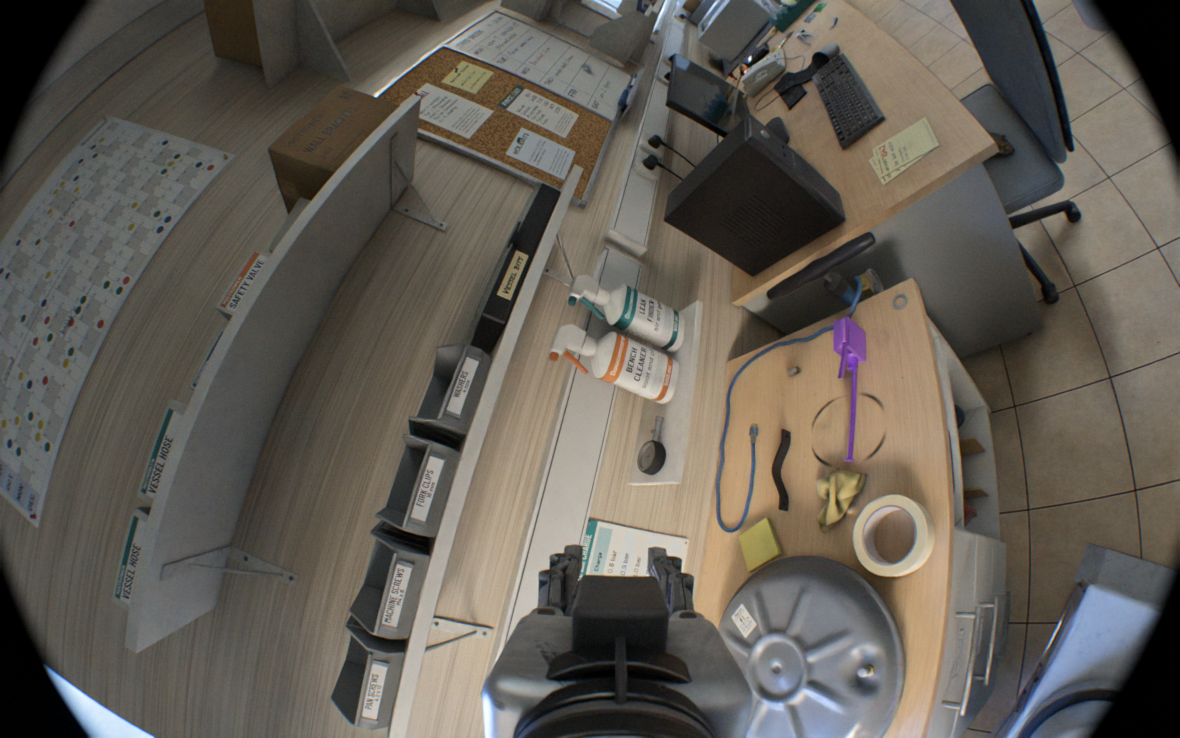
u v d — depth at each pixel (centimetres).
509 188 79.1
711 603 63.2
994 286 59.3
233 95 53.6
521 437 64.0
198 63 49.5
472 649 48.9
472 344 57.6
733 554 64.4
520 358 68.4
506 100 86.7
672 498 73.2
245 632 34.2
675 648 10.8
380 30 78.1
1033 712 14.7
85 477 26.5
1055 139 32.3
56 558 18.8
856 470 48.7
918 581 32.7
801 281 60.6
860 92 65.9
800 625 38.5
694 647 10.8
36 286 24.2
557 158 87.0
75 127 29.3
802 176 61.3
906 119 53.7
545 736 6.4
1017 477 59.8
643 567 65.5
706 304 94.8
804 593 40.4
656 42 148.1
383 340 58.3
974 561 36.7
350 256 56.1
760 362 79.1
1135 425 31.6
